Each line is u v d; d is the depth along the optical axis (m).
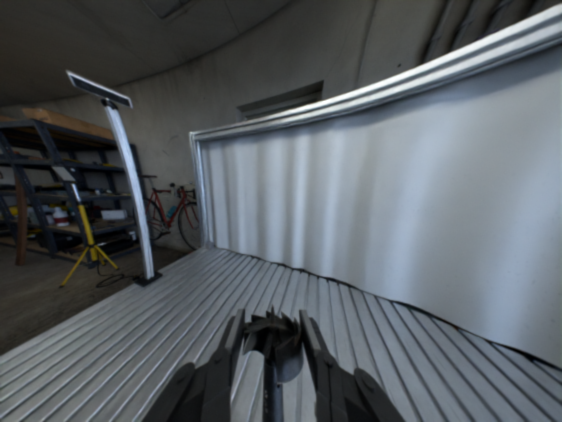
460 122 0.381
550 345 0.403
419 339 0.392
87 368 0.357
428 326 0.427
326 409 0.068
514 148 0.360
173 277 0.579
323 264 0.569
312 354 0.095
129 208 2.560
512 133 0.359
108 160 2.497
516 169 0.362
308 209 0.564
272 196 0.614
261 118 0.528
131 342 0.378
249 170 0.653
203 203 0.788
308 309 0.434
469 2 0.830
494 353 0.400
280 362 0.101
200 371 0.090
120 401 0.300
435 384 0.327
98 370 0.343
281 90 1.184
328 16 1.013
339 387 0.079
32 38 1.641
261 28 1.182
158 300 0.483
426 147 0.399
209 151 0.735
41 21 1.468
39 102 2.793
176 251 2.203
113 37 1.431
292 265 0.631
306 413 0.272
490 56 0.326
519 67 0.353
